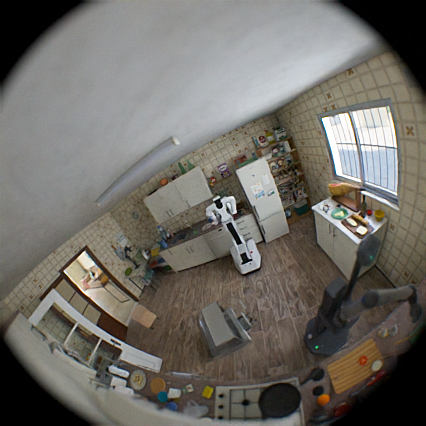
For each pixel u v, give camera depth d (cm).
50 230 75.0
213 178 289.5
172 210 303.5
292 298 157.0
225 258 321.4
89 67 11.7
